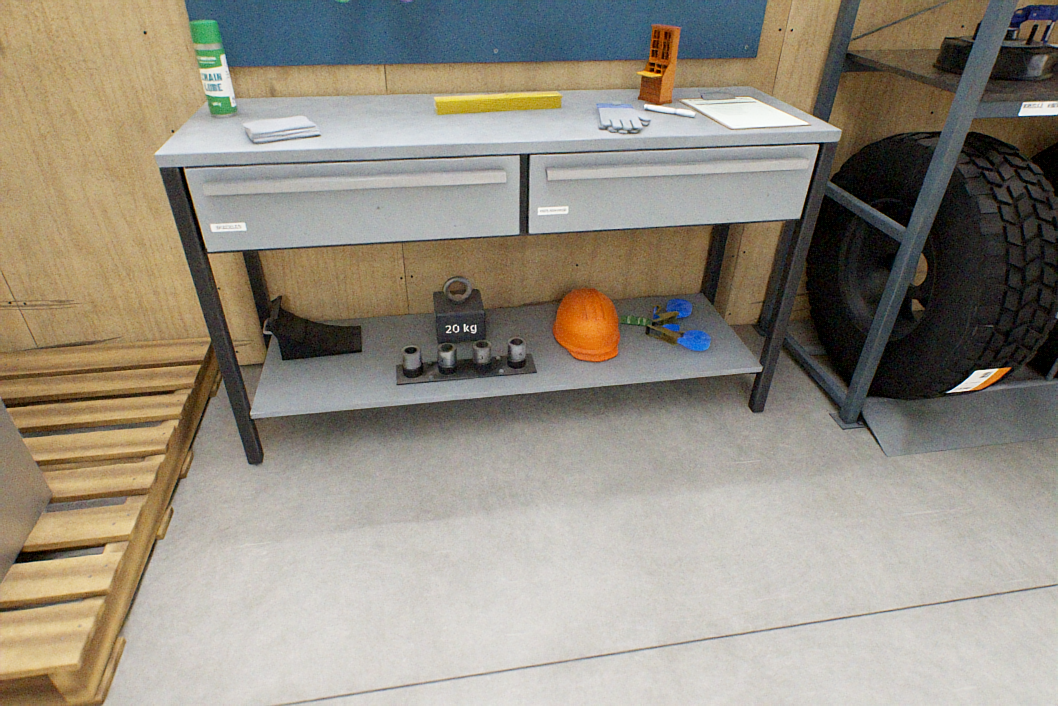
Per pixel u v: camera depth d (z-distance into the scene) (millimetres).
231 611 1491
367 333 2148
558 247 2244
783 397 2188
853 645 1442
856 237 2151
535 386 1919
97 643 1325
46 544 1460
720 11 1893
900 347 1927
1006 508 1786
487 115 1685
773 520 1739
